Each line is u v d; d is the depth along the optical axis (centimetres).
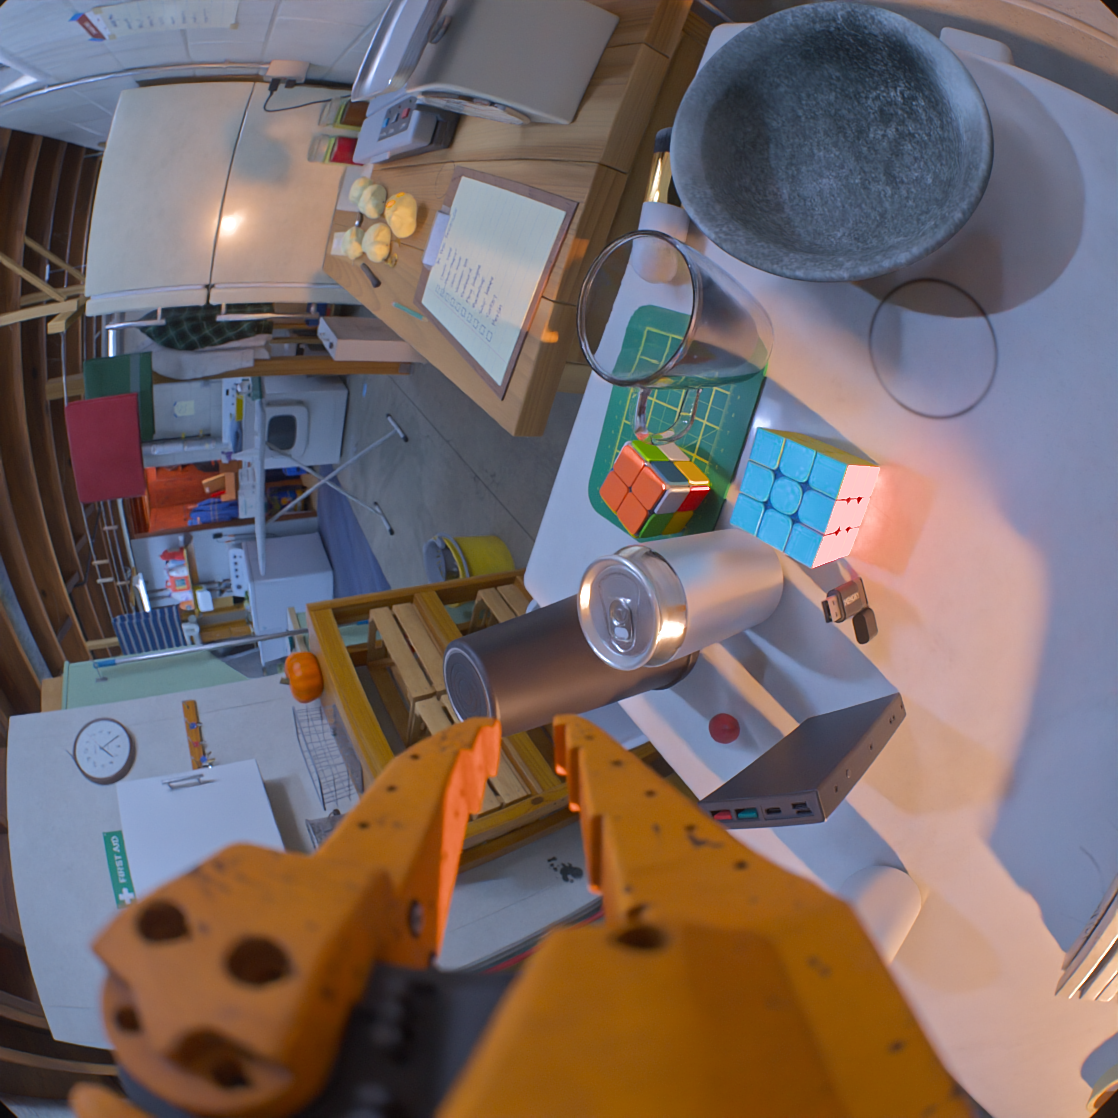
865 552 26.3
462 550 207.4
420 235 68.0
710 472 34.4
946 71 9.7
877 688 26.1
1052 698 16.7
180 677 154.3
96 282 84.8
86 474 134.4
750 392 30.8
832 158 20.9
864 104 17.4
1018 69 8.1
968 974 17.2
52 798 87.3
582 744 8.3
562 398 179.7
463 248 57.0
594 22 29.8
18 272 79.1
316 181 108.1
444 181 60.7
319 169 105.9
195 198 89.9
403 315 74.8
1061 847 14.4
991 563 19.9
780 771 22.1
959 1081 12.7
